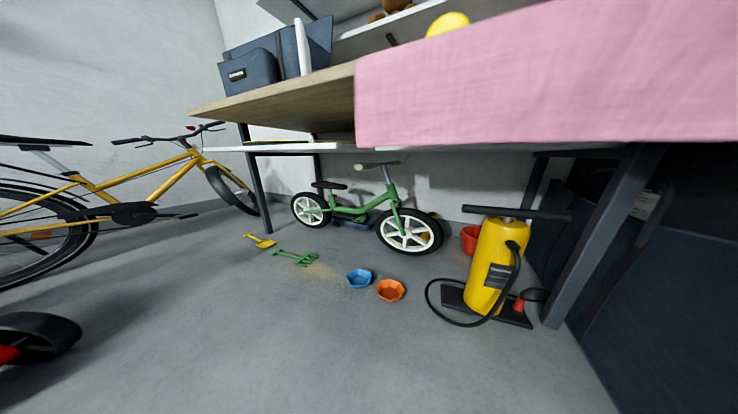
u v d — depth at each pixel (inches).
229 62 20.42
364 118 12.09
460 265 27.51
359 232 39.24
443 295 20.97
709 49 6.06
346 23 33.69
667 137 7.42
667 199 10.90
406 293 21.95
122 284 23.47
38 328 13.65
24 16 28.37
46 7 29.65
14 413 11.75
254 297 21.33
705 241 9.27
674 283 10.03
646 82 6.92
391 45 25.84
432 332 17.12
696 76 6.46
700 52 6.15
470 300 19.10
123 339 16.47
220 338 16.56
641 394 10.64
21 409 11.94
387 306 20.06
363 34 24.00
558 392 12.80
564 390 12.91
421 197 38.18
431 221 25.78
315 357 15.01
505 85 8.17
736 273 8.05
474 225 34.96
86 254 30.55
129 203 30.00
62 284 23.47
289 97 16.83
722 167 10.09
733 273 8.13
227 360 14.79
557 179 26.38
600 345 13.62
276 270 26.32
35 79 29.85
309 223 39.77
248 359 14.86
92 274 25.43
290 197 59.94
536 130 8.34
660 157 11.04
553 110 7.92
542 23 7.21
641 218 13.87
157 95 41.57
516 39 7.64
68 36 31.61
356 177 44.44
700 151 11.17
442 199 36.21
